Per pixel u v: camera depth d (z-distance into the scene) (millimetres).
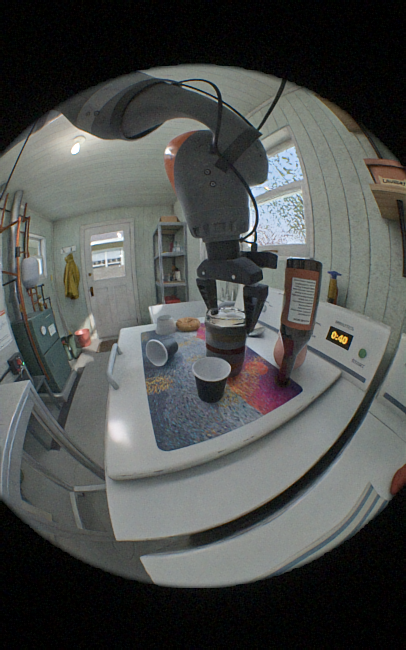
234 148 91
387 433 88
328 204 341
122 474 123
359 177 149
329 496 65
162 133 578
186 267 2063
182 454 160
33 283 962
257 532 56
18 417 151
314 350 382
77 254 2045
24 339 883
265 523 67
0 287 478
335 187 271
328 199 329
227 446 170
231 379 301
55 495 292
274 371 313
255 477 135
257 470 144
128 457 147
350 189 218
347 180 205
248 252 251
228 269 224
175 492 122
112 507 84
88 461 378
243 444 174
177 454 160
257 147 93
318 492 80
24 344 892
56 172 571
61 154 380
